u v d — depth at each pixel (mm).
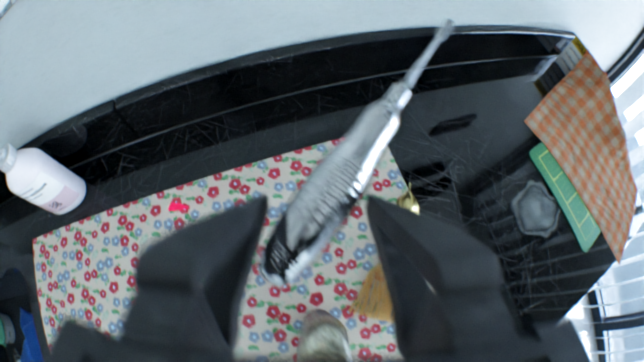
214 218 103
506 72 505
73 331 55
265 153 396
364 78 455
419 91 458
